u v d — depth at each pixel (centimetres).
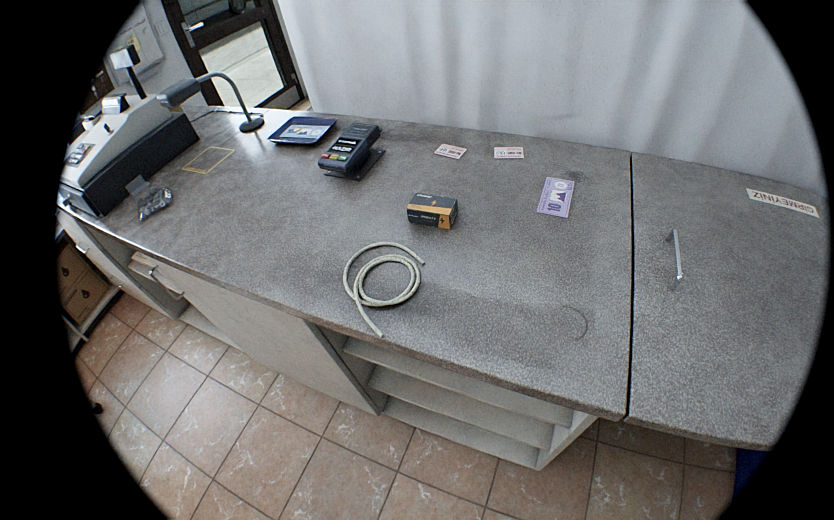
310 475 117.5
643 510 101.0
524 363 49.4
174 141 99.6
